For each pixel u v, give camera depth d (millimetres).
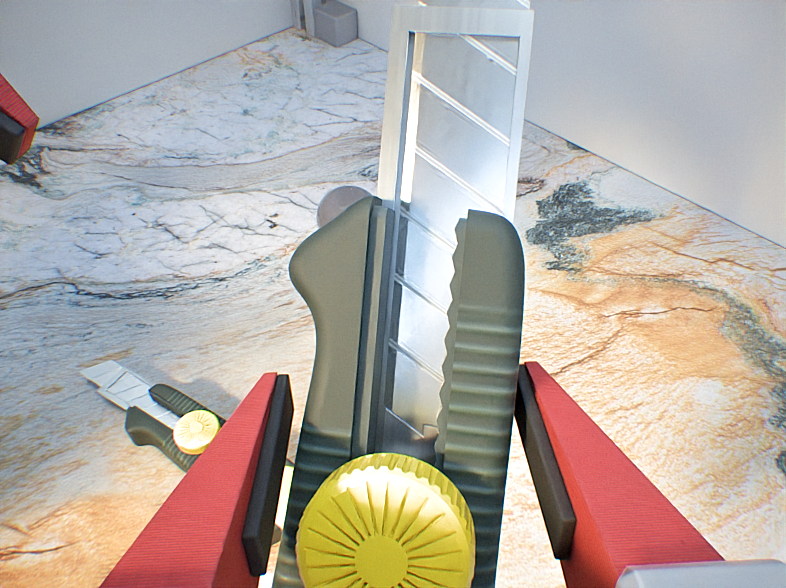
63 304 441
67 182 532
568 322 451
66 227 494
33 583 317
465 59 96
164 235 493
